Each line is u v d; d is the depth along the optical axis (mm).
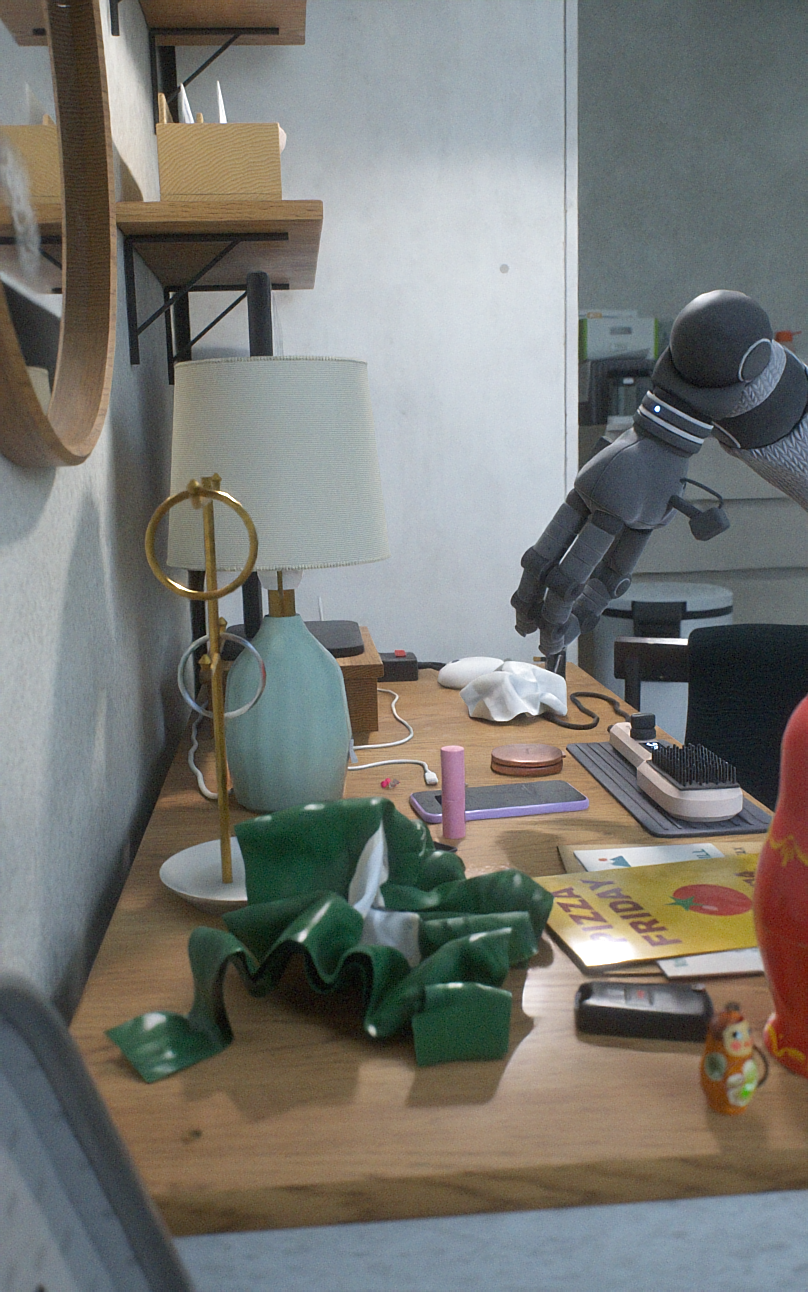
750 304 885
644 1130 540
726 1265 545
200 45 1574
